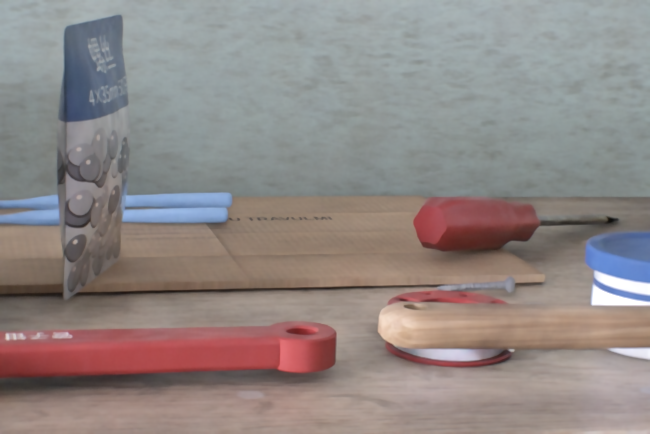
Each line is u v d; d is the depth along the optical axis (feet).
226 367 1.911
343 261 2.532
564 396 1.916
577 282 2.520
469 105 3.224
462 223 2.507
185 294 2.346
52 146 3.057
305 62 3.131
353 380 1.948
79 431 1.723
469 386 1.942
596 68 3.267
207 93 3.101
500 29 3.205
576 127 3.284
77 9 3.014
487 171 3.262
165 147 3.105
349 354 2.062
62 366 1.860
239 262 2.496
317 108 3.156
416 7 3.157
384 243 2.681
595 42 3.255
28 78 3.020
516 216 2.667
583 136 3.292
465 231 2.516
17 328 2.126
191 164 3.124
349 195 3.208
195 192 3.137
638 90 3.298
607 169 3.319
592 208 3.171
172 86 3.084
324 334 1.941
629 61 3.280
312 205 3.000
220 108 3.113
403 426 1.781
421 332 1.766
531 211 2.718
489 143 3.250
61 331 1.909
